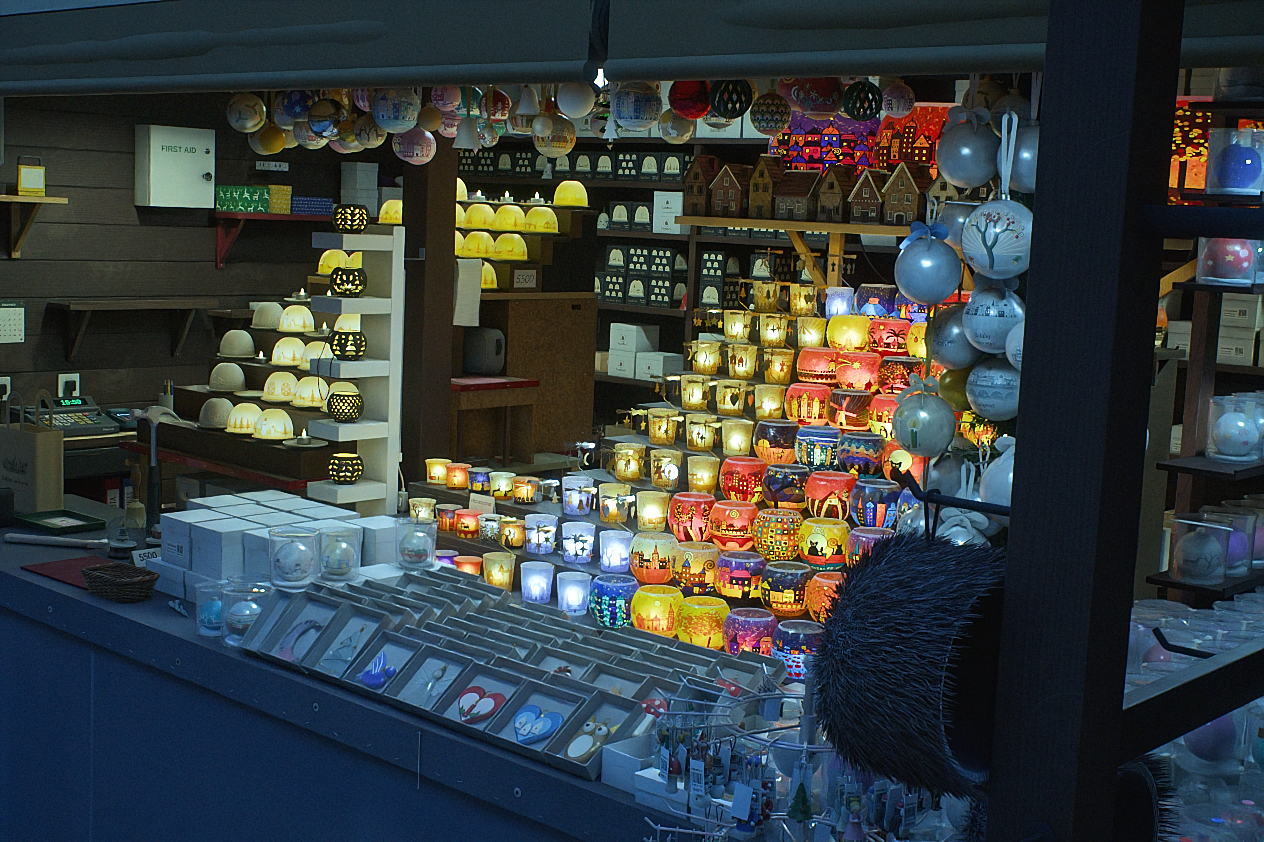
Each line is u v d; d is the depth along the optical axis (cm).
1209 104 270.6
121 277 616.6
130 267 618.9
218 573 342.4
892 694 119.2
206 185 626.1
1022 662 119.5
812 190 387.3
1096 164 113.1
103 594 348.5
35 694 364.0
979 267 234.9
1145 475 350.2
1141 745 136.8
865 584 123.3
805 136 397.5
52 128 589.0
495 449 465.3
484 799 262.5
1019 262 232.6
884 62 167.1
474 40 209.2
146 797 335.1
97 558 381.7
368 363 391.4
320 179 678.8
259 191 634.9
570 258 478.9
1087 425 114.8
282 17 235.8
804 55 174.0
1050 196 115.5
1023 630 119.3
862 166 398.2
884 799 173.1
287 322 476.1
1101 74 112.4
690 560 328.7
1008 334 235.9
